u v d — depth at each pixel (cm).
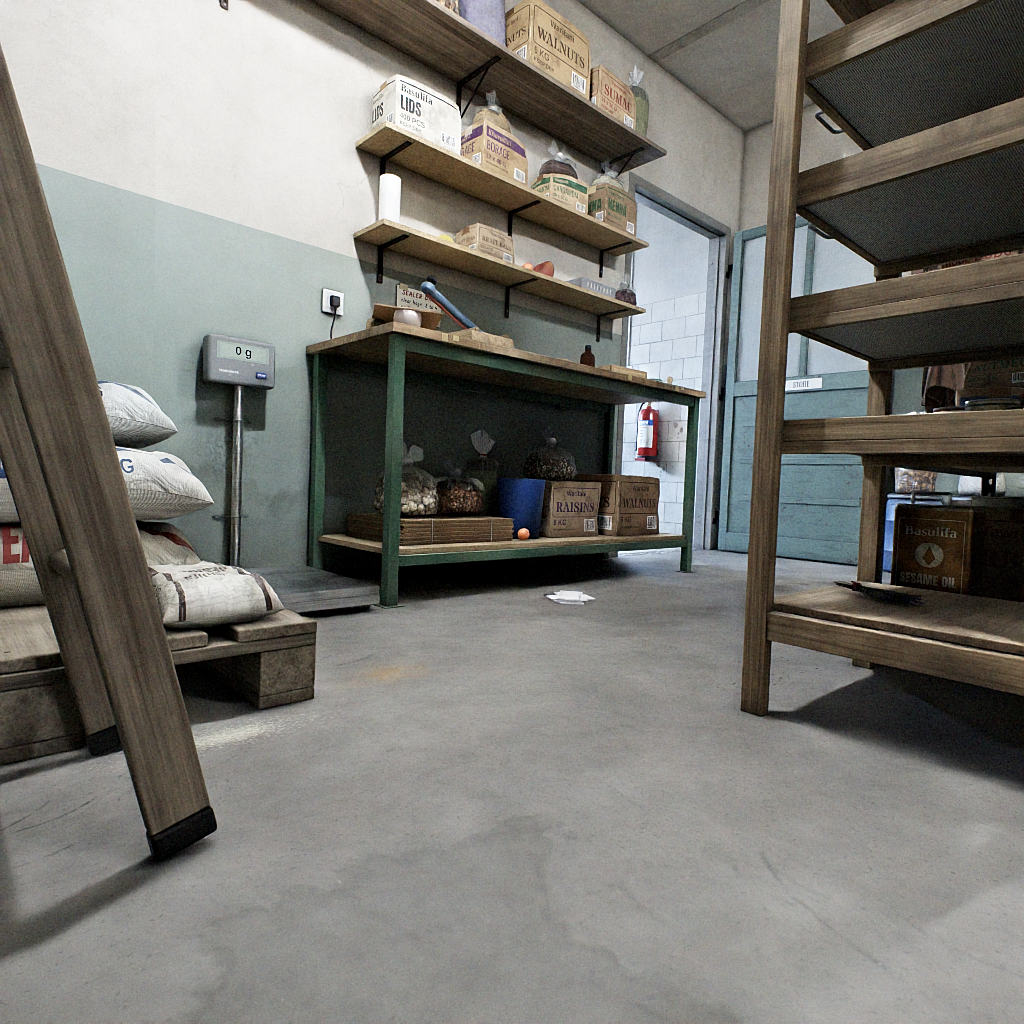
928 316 114.7
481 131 266.0
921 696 135.3
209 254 217.9
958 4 99.9
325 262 245.2
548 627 184.4
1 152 56.7
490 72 272.6
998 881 71.4
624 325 365.7
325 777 88.3
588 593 244.5
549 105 294.2
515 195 286.3
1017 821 84.8
